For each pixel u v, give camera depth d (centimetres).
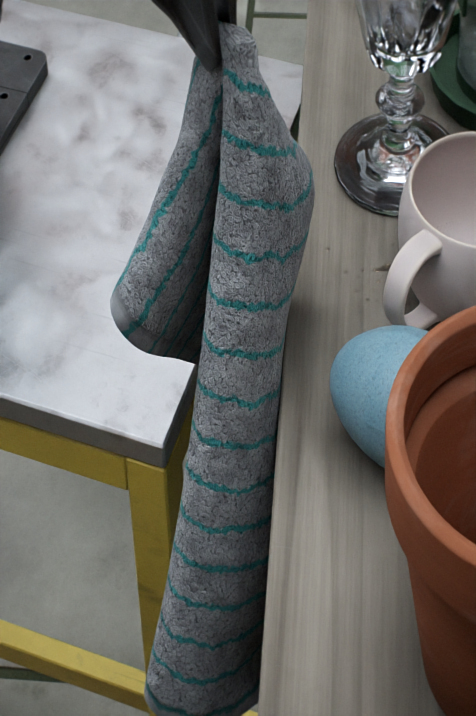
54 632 174.2
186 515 77.8
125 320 74.2
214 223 71.2
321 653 66.6
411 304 80.4
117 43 106.6
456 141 79.6
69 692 168.8
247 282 71.4
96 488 187.6
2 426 87.1
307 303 80.8
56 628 174.5
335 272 82.2
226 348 72.8
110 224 94.3
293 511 71.8
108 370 86.2
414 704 64.8
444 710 64.1
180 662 81.5
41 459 87.4
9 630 157.7
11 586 178.6
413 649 66.6
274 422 77.2
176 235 72.4
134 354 87.0
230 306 71.8
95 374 86.1
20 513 185.6
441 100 90.6
